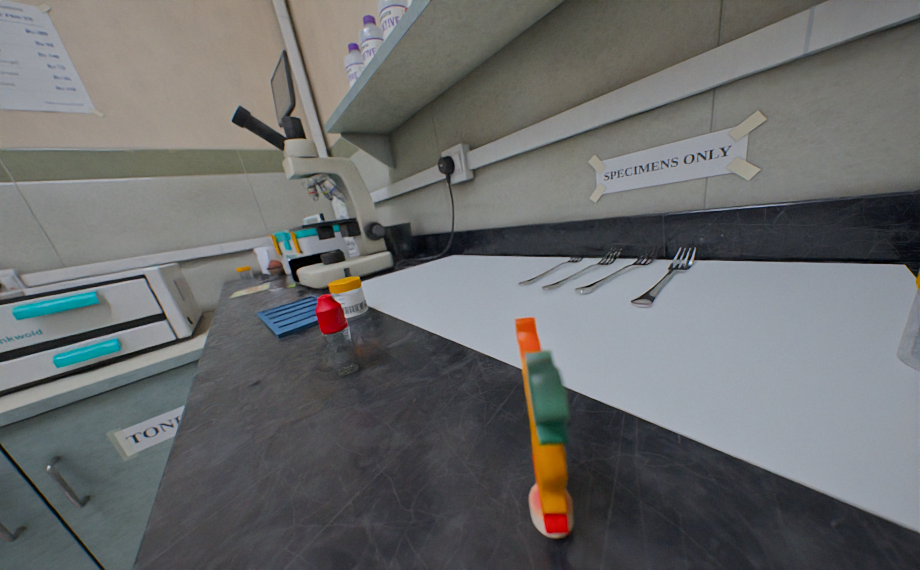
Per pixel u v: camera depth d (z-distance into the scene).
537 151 0.555
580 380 0.184
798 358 0.170
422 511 0.119
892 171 0.277
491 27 0.473
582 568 0.093
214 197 1.156
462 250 0.807
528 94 0.533
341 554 0.109
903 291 0.224
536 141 0.531
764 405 0.141
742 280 0.298
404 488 0.131
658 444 0.131
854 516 0.094
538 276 0.430
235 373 0.285
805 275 0.283
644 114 0.410
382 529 0.115
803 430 0.125
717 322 0.225
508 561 0.098
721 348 0.192
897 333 0.177
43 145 0.887
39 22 0.857
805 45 0.281
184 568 0.113
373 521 0.119
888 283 0.240
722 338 0.203
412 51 0.502
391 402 0.196
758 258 0.354
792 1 0.289
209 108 1.120
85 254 0.961
